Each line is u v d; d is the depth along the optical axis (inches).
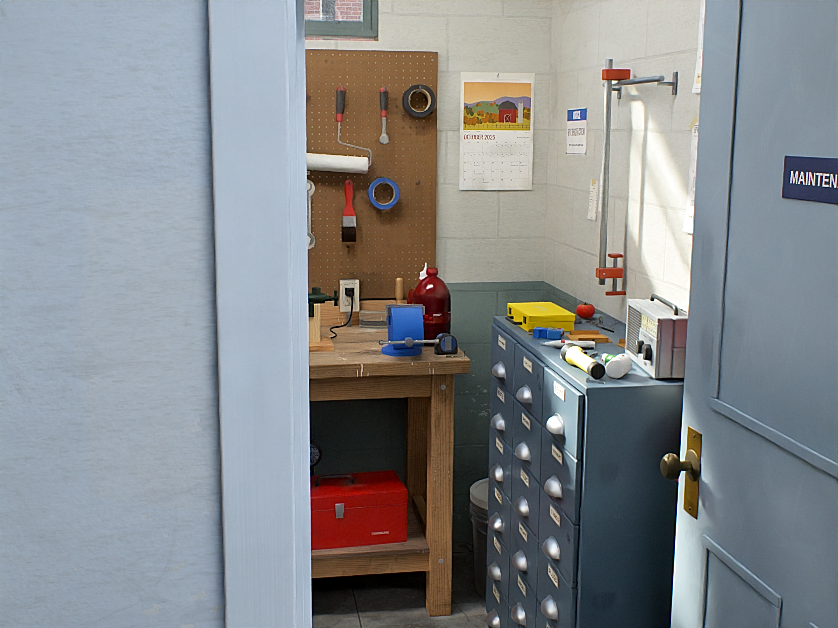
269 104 32.50
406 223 149.09
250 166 32.74
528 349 110.33
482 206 151.53
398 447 155.91
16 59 31.48
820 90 63.32
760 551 71.88
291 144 33.22
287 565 35.31
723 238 75.35
